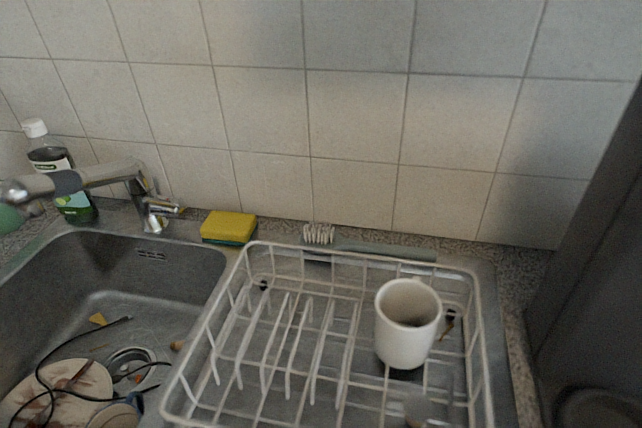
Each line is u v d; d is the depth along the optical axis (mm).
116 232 782
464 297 638
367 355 565
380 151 649
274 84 617
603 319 409
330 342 582
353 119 624
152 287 865
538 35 497
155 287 862
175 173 783
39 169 728
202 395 529
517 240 700
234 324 614
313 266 704
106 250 821
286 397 504
